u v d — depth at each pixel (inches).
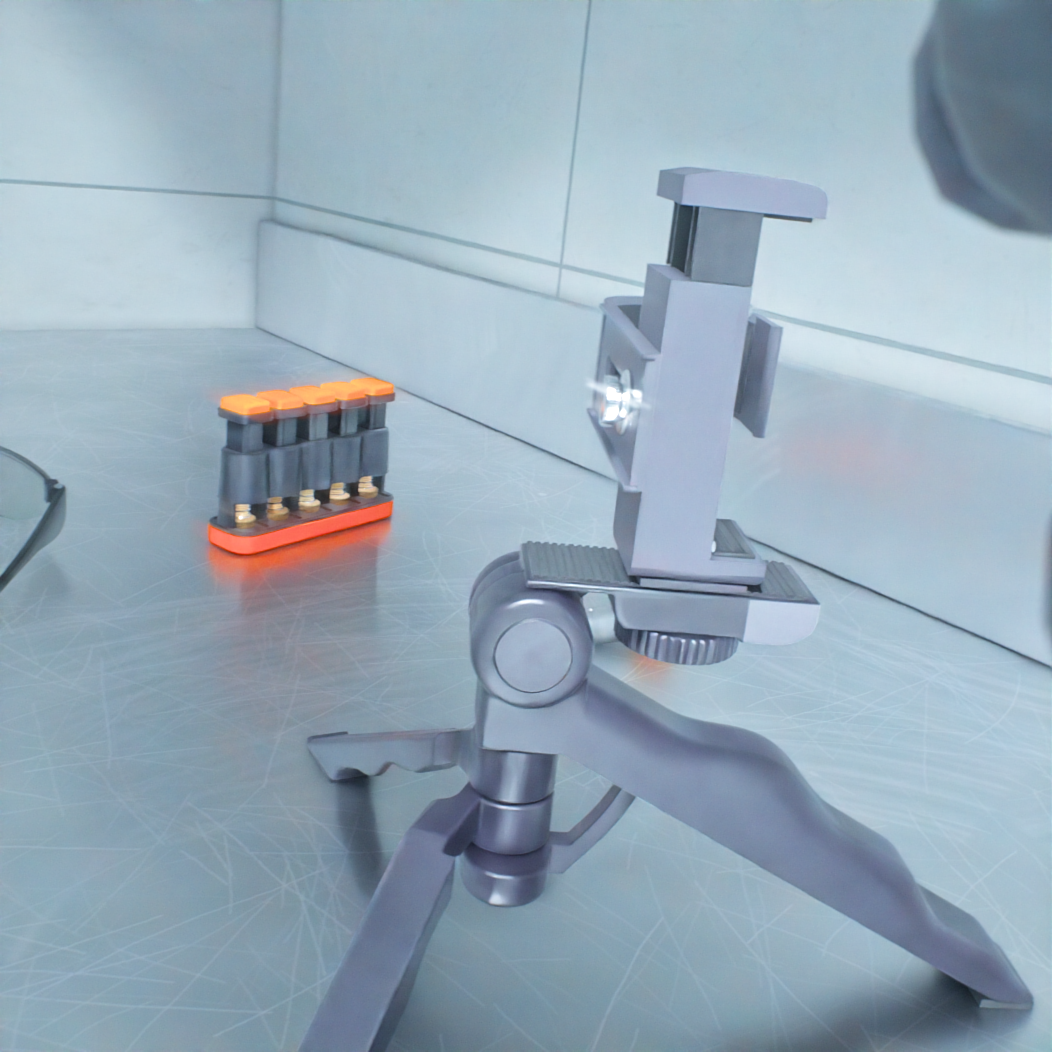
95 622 18.58
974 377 22.23
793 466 25.07
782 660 20.02
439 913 10.21
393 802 14.57
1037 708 19.26
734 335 9.71
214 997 11.08
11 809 13.59
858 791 16.06
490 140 33.20
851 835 11.62
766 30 25.26
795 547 25.24
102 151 39.71
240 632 18.80
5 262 38.88
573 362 30.39
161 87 40.27
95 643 17.88
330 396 22.91
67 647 17.65
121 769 14.63
